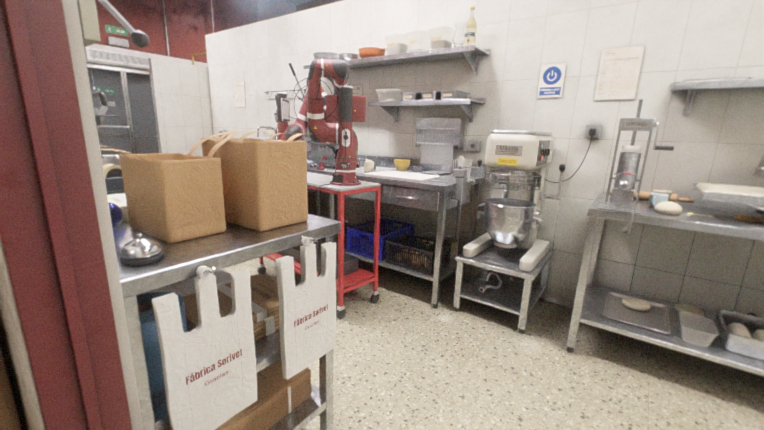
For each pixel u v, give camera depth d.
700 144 2.027
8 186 0.427
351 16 3.295
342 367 1.844
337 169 2.265
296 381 1.292
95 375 0.534
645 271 2.287
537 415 1.566
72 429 0.522
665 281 2.234
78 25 0.467
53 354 0.489
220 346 0.876
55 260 0.469
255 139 1.317
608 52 2.197
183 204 0.945
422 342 2.086
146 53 5.895
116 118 5.801
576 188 2.440
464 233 2.997
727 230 1.537
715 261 2.077
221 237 1.006
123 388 0.569
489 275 2.645
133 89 5.847
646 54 2.099
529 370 1.865
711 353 1.678
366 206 3.587
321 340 1.183
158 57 6.045
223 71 4.636
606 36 2.197
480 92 2.714
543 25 2.388
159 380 0.909
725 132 1.958
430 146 2.954
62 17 0.441
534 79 2.477
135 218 1.044
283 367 1.081
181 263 0.807
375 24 3.158
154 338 0.881
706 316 2.031
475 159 2.829
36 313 0.468
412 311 2.444
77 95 0.465
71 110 0.463
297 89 3.882
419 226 3.252
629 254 2.324
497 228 2.255
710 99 1.971
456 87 2.819
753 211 1.884
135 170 0.980
